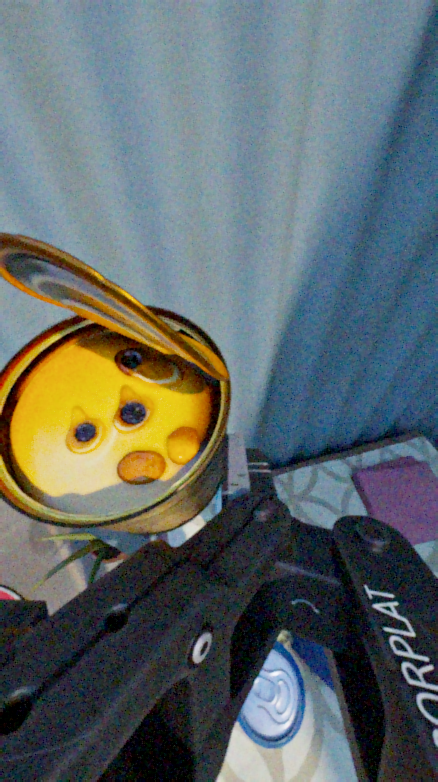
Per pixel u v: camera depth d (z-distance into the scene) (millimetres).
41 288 69
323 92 148
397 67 136
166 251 178
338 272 218
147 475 89
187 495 92
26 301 186
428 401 456
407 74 139
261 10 116
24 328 192
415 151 179
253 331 247
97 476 91
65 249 160
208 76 134
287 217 181
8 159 130
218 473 126
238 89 137
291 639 330
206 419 101
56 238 156
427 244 233
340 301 244
